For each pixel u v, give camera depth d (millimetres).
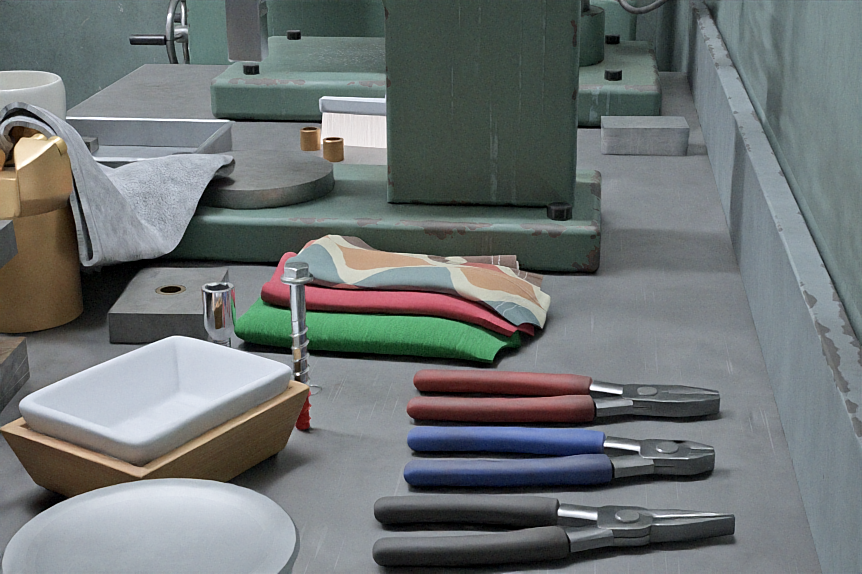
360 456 751
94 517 540
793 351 745
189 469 681
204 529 531
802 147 889
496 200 1063
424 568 643
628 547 659
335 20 2214
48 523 532
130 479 655
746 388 832
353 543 664
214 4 2228
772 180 924
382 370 861
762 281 889
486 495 681
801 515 687
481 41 1025
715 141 1273
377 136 1386
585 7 1547
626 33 2169
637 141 1353
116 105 1586
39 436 690
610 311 955
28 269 911
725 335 912
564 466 712
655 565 644
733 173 1098
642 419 792
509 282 928
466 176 1059
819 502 647
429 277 899
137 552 515
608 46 1660
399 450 757
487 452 754
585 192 1103
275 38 1728
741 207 1030
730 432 776
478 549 638
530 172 1053
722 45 1403
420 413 786
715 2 1598
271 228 1042
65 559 511
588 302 972
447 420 787
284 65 1560
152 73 1763
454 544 639
